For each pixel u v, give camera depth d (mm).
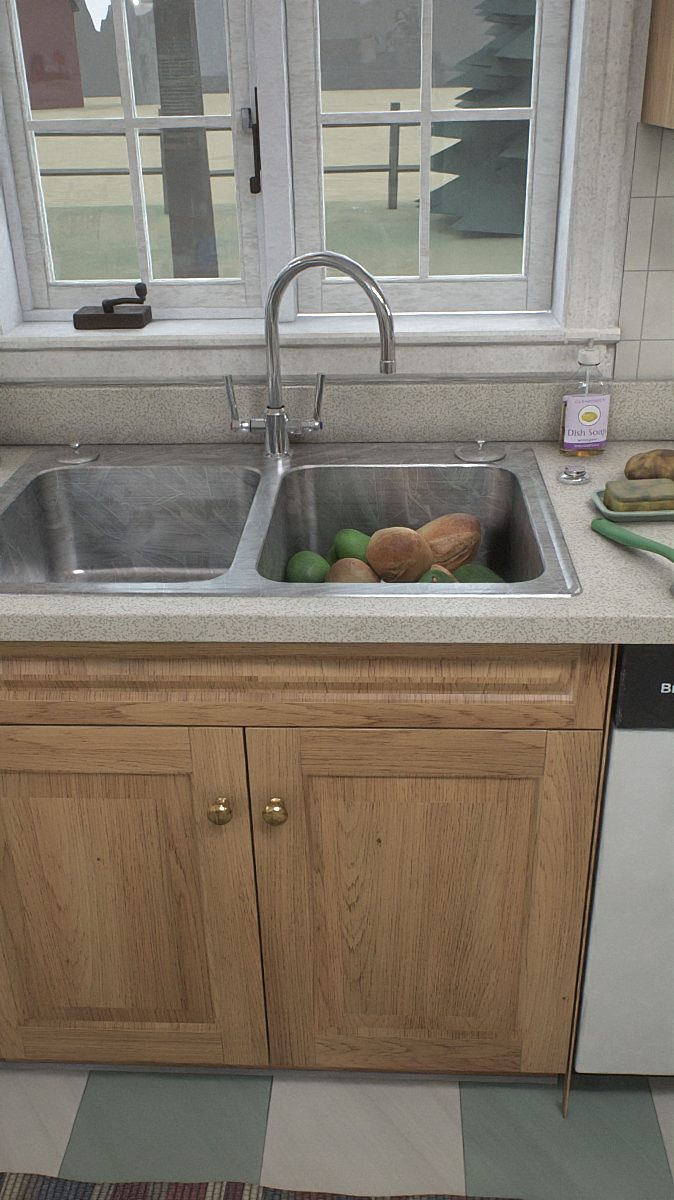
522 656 1269
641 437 1736
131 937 1514
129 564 1752
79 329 1761
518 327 1691
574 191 1590
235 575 1308
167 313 1809
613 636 1204
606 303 1646
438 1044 1578
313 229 1751
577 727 1310
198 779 1378
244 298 1809
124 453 1744
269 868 1440
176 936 1509
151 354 1727
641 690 1266
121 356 1731
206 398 1746
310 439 1769
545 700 1297
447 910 1459
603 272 1625
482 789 1367
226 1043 1602
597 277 1631
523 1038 1563
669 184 1570
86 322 1751
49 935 1521
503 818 1382
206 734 1345
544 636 1209
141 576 1748
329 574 1518
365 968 1517
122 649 1295
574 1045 1586
